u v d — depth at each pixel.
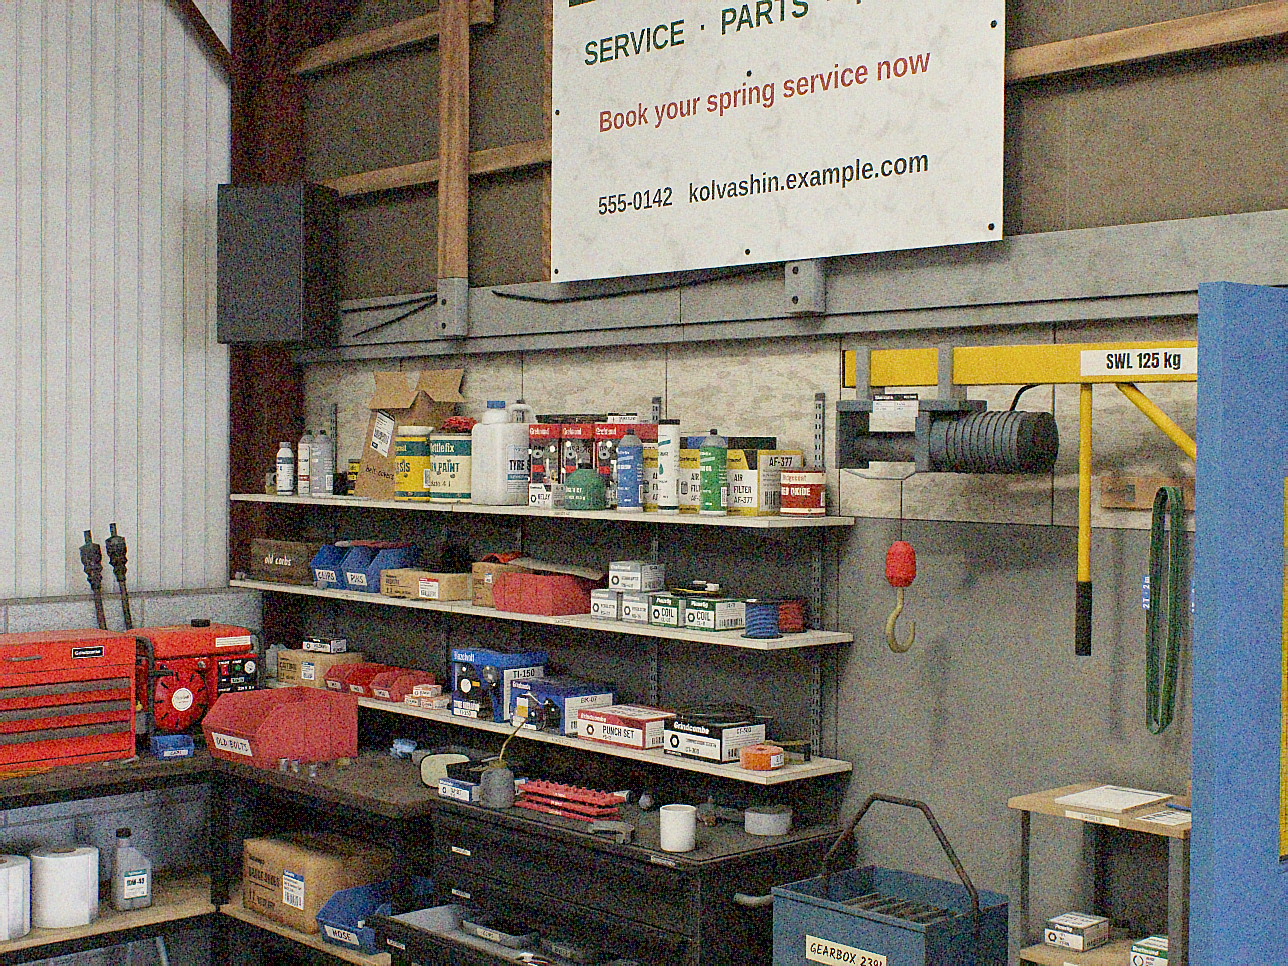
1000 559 4.015
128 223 5.921
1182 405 3.682
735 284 4.514
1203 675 2.556
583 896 4.234
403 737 5.685
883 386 3.895
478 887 4.474
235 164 6.170
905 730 4.216
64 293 5.775
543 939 4.457
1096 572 3.834
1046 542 3.926
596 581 4.806
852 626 4.333
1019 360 3.691
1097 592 3.832
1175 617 3.635
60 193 5.760
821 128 4.226
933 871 4.159
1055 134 3.892
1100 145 3.810
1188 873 3.364
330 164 5.967
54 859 5.079
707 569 4.694
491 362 5.355
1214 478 2.540
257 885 5.268
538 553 5.201
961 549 4.094
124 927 5.155
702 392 4.704
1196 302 3.592
